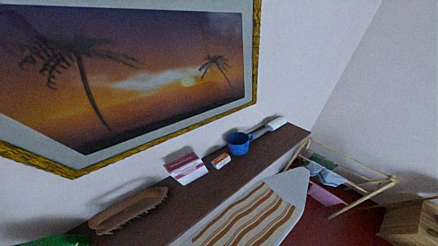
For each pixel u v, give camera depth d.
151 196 0.402
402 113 0.997
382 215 1.626
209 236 0.812
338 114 1.311
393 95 0.968
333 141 1.539
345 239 1.442
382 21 0.799
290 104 0.802
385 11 0.771
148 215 0.392
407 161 1.171
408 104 0.946
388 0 0.743
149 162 0.399
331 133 1.491
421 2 0.684
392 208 1.511
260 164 0.535
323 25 0.543
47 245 0.273
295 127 0.716
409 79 0.871
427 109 0.901
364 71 0.991
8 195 0.244
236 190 0.455
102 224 0.335
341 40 0.726
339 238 1.447
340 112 1.287
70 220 0.349
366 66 0.967
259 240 0.803
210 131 0.490
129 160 0.354
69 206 0.326
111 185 0.364
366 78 1.008
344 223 1.554
